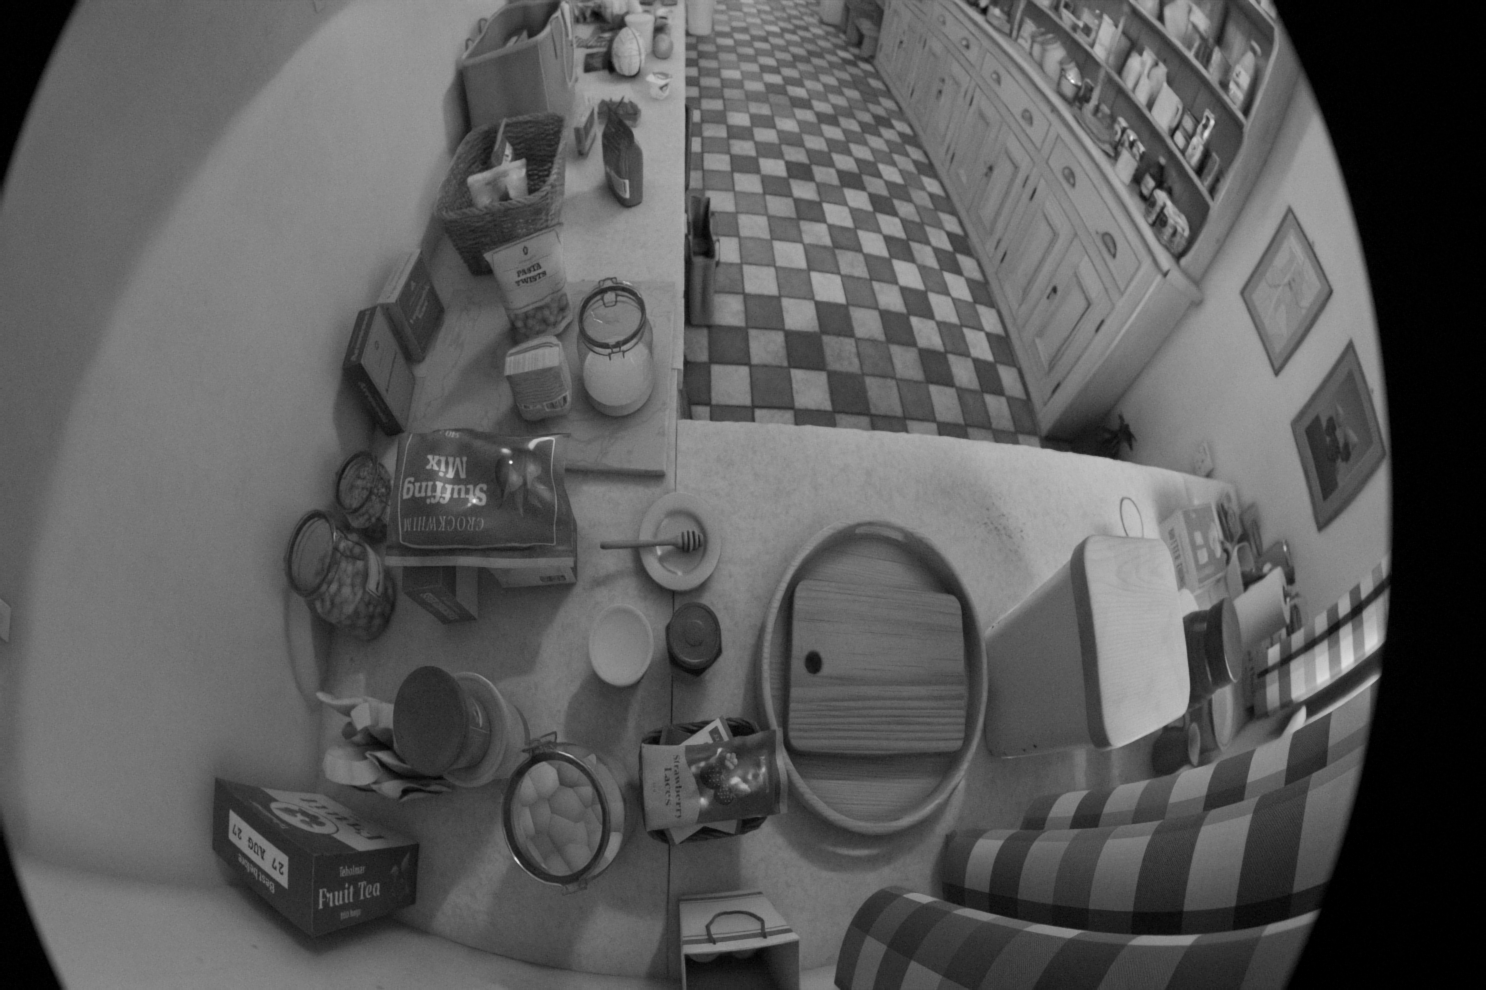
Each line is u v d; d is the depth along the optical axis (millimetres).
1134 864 129
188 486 305
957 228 2137
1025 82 1336
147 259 200
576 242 861
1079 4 951
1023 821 343
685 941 332
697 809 427
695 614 521
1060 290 1429
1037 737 418
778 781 449
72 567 130
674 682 581
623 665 511
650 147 990
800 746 514
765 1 3503
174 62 145
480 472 503
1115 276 1078
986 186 1864
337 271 560
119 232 150
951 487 677
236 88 258
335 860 319
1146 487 688
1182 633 321
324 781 506
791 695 535
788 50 2934
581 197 917
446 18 706
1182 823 108
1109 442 1350
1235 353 648
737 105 2486
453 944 440
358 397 658
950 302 1904
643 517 637
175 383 273
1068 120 1113
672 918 476
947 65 1959
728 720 497
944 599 573
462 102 877
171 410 271
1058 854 203
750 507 664
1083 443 1483
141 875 146
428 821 504
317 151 451
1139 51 712
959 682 532
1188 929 68
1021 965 133
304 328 501
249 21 232
